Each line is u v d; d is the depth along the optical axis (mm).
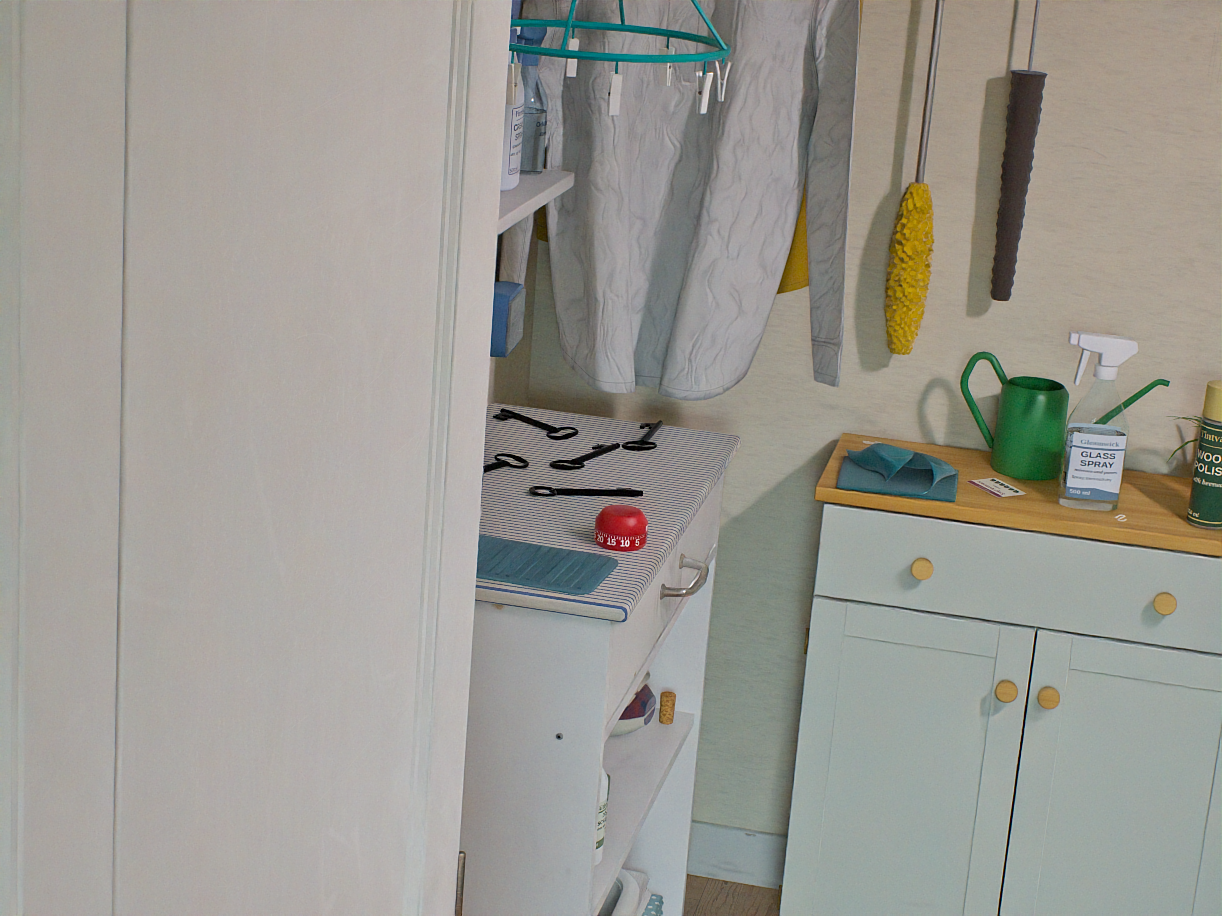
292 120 972
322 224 1027
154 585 872
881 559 3394
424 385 1221
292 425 1024
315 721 1114
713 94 3304
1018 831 3454
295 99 972
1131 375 3575
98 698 834
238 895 1038
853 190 3594
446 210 1210
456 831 1390
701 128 3328
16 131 718
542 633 2710
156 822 907
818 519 3745
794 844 3539
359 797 1205
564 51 2587
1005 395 3493
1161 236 3510
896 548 3385
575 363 3412
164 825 916
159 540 870
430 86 1159
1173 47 3435
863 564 3402
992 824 3460
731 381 3384
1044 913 3484
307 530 1064
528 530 2907
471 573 1341
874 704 3456
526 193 3114
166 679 896
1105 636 3352
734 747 3881
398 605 1229
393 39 1091
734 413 3729
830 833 3526
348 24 1026
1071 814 3433
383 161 1101
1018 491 3416
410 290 1173
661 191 3367
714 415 3737
